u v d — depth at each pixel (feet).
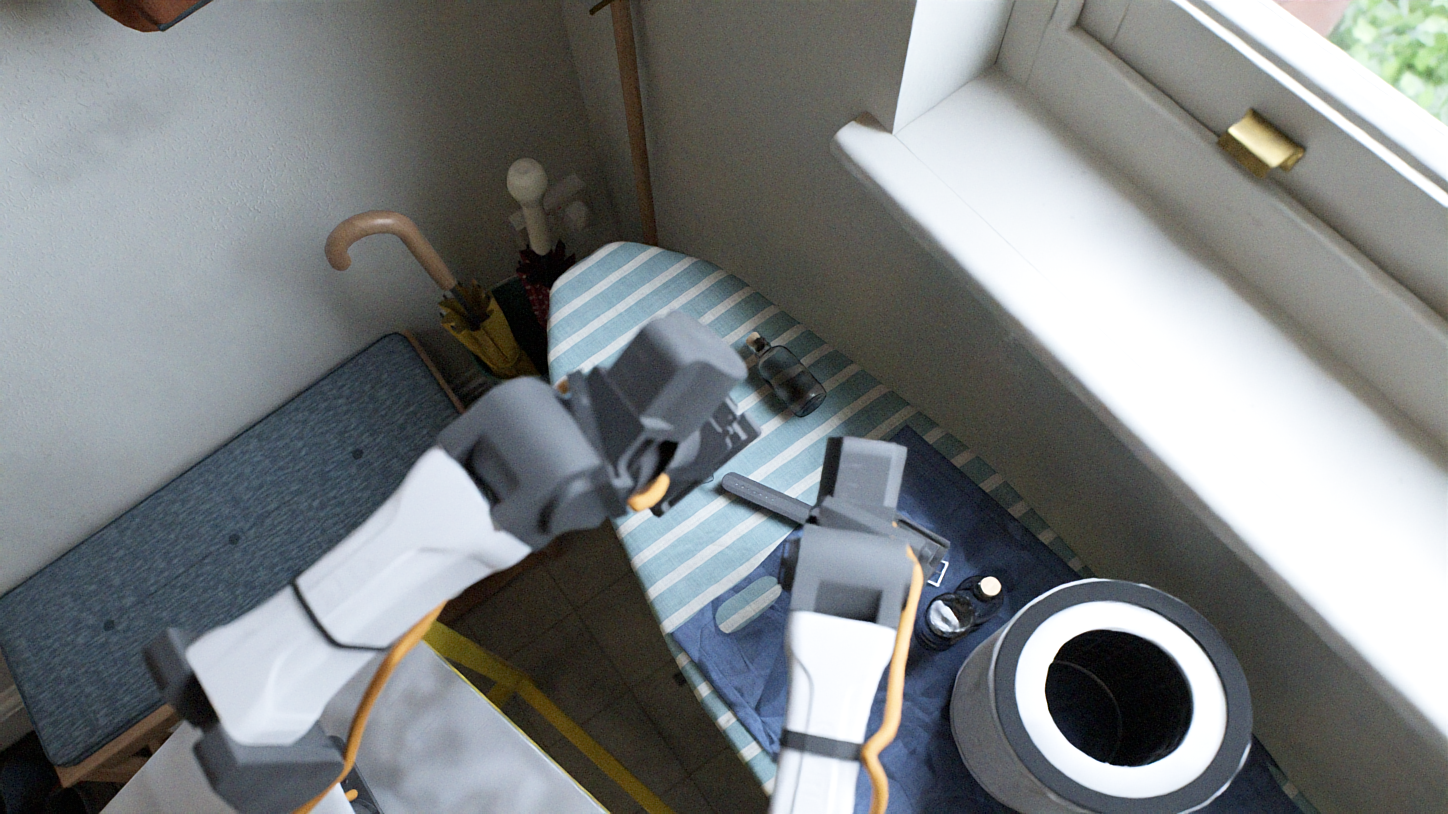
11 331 3.838
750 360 3.118
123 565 4.756
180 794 3.052
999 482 2.871
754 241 3.863
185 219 3.896
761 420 3.046
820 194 3.091
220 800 3.025
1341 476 2.070
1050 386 2.601
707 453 2.006
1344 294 2.037
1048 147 2.429
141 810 3.056
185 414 4.820
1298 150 1.973
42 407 4.244
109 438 4.642
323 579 1.550
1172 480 2.157
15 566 4.989
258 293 4.454
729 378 1.623
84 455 4.635
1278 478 2.090
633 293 3.263
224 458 4.850
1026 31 2.364
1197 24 2.006
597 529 6.155
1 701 5.861
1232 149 2.010
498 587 5.953
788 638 1.837
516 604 6.085
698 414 1.666
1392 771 2.333
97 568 4.770
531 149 4.752
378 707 3.038
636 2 3.421
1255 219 2.117
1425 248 1.876
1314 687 2.399
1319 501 2.062
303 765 1.684
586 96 4.620
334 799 2.211
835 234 3.177
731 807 5.500
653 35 3.471
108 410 4.491
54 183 3.449
